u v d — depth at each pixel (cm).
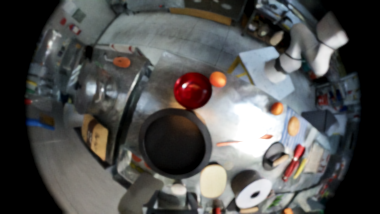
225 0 84.6
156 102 35.5
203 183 28.6
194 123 17.8
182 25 139.3
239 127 33.2
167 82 36.1
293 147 30.2
